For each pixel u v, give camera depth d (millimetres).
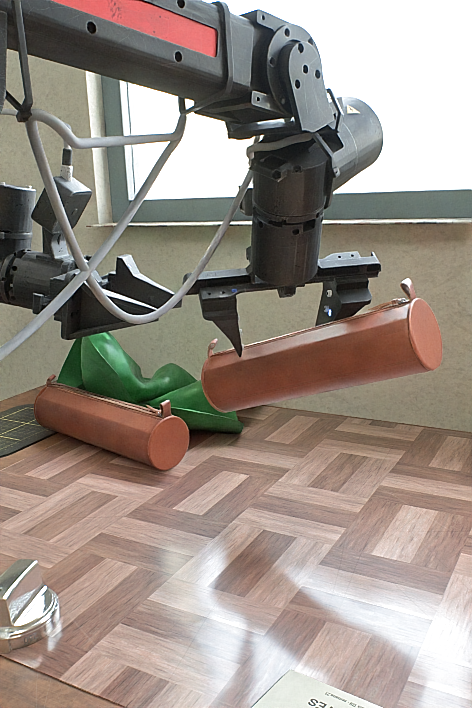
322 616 478
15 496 690
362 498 654
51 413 829
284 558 555
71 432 812
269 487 686
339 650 443
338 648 445
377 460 741
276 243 531
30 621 461
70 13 349
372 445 784
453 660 429
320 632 461
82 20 354
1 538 606
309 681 381
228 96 450
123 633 469
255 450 784
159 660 440
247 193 597
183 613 488
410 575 523
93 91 1002
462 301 800
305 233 527
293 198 502
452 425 839
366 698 401
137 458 737
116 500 671
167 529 610
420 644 445
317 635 458
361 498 654
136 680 423
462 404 827
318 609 486
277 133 485
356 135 524
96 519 634
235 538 589
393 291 837
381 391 874
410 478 693
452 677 415
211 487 692
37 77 1030
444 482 681
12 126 1076
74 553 576
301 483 692
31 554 577
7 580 469
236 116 495
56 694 416
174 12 394
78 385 958
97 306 612
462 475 695
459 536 577
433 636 453
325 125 485
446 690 404
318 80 473
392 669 424
